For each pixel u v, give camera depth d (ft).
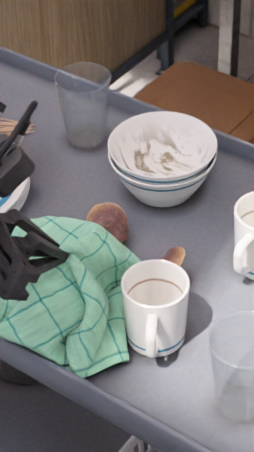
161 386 3.571
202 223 4.214
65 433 4.867
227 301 3.875
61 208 4.306
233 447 3.371
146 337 3.454
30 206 4.320
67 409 4.975
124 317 3.727
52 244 3.445
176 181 4.090
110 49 9.297
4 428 4.897
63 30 8.565
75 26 8.690
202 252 4.082
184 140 4.400
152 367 3.637
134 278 3.661
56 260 3.491
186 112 7.007
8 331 3.504
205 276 3.979
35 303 3.535
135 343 3.657
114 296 3.801
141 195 4.198
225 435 3.408
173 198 4.187
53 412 4.963
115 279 3.809
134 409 3.380
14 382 5.091
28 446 4.815
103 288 3.790
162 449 3.395
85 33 8.858
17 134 3.089
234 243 4.118
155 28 9.833
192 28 10.978
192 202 4.316
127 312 3.578
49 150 4.612
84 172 4.486
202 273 3.992
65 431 4.876
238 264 3.787
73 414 4.951
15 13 7.938
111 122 4.764
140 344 3.639
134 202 4.325
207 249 4.095
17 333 3.504
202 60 10.496
